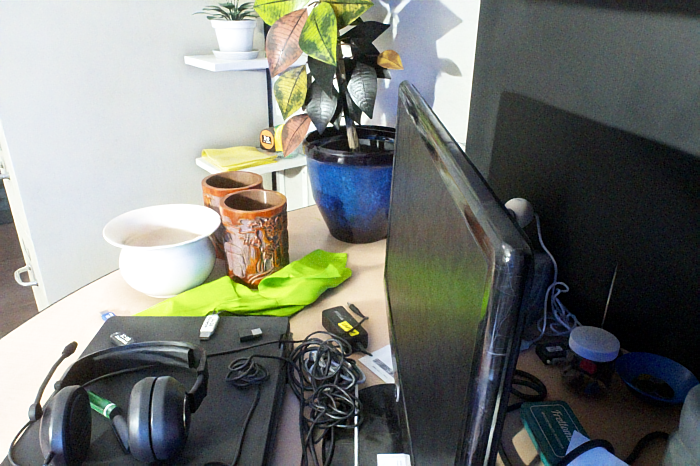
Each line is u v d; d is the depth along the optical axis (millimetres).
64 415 484
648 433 638
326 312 820
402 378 557
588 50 720
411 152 551
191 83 1407
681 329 713
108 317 834
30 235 1290
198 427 571
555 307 865
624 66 688
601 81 717
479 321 266
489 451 286
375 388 687
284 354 699
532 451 611
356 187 1005
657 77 661
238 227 889
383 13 1127
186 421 517
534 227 859
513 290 242
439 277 383
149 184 1428
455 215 340
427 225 441
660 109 667
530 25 778
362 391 682
